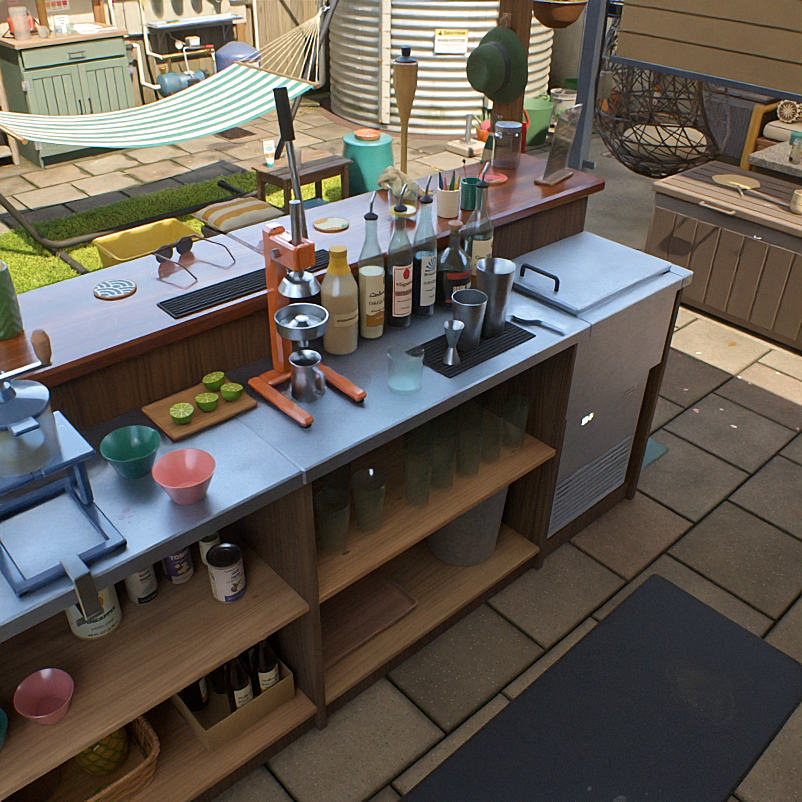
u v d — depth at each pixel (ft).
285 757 6.399
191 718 6.074
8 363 4.853
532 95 22.009
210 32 21.955
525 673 7.129
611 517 8.882
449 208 6.914
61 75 18.170
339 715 6.738
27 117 14.028
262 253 6.311
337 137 21.213
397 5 19.822
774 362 11.780
